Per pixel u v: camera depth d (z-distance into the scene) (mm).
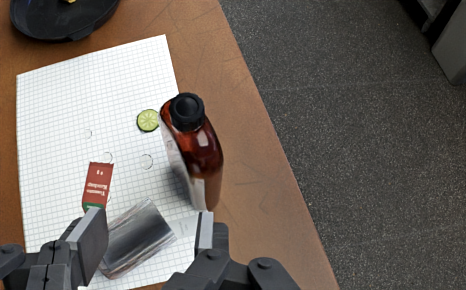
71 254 138
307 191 1431
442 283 1292
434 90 1618
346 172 1462
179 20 637
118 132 555
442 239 1359
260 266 130
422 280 1299
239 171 536
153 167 535
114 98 576
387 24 1755
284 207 518
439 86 1627
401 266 1321
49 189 518
